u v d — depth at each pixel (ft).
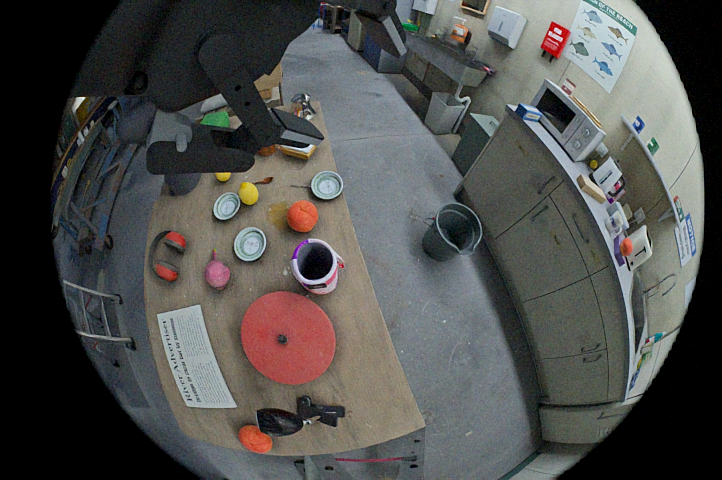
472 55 5.353
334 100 7.384
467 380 2.924
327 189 2.030
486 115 5.283
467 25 4.955
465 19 4.631
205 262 1.406
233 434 0.550
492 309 3.895
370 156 5.880
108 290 1.592
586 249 2.111
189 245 1.438
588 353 1.577
